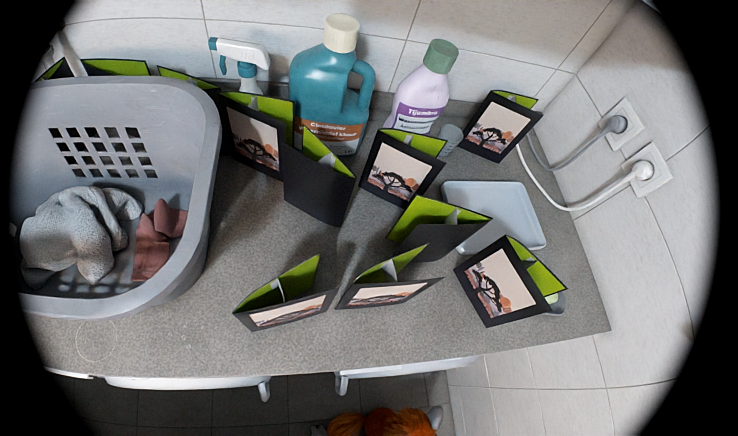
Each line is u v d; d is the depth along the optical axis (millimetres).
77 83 372
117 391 1070
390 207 652
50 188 493
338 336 512
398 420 1002
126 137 455
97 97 393
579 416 674
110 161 570
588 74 688
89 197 456
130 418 1037
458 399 1252
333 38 453
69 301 256
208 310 488
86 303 260
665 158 517
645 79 546
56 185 498
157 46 571
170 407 1094
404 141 540
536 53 670
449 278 602
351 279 562
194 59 612
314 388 1242
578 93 722
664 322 504
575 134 737
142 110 424
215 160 366
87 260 427
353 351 505
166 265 294
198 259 440
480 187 724
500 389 991
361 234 608
